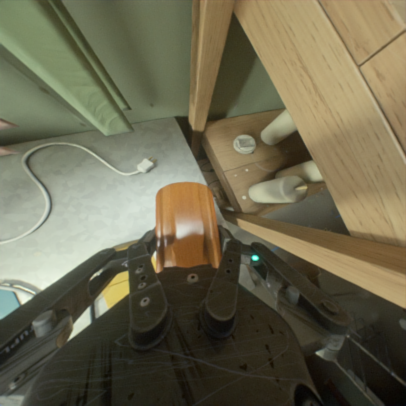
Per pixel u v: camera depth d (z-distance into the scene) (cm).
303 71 9.8
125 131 15.3
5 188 21.9
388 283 7.9
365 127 8.2
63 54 7.2
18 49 6.4
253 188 33.3
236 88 28.6
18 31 5.9
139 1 12.5
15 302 20.1
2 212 21.4
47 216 22.5
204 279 6.0
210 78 19.5
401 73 6.2
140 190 26.4
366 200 9.7
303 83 10.2
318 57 8.7
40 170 23.3
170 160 28.4
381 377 134.5
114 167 25.9
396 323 148.2
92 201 24.4
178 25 15.2
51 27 6.1
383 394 132.4
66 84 8.7
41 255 21.8
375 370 134.0
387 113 7.2
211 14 12.3
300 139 42.1
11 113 18.8
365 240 10.6
